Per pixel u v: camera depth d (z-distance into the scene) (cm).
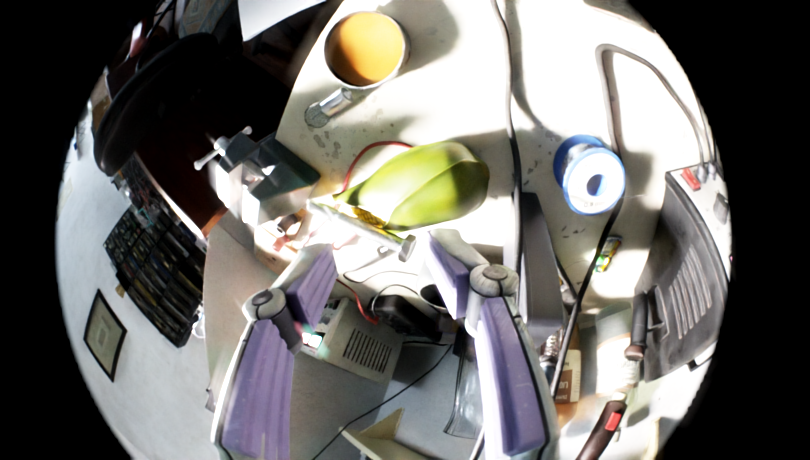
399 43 8.8
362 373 41.0
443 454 29.9
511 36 6.8
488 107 11.4
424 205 12.7
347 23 8.1
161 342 62.1
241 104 58.8
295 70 70.3
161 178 33.8
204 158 14.7
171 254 83.4
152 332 59.3
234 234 47.3
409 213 13.3
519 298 10.3
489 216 18.4
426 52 9.7
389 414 46.0
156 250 70.7
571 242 16.5
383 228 15.5
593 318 24.0
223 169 14.0
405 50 9.0
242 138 15.8
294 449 33.3
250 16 13.2
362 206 15.3
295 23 49.3
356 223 15.3
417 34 8.7
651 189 7.7
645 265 11.6
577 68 6.1
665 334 5.4
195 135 43.8
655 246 9.1
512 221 14.8
